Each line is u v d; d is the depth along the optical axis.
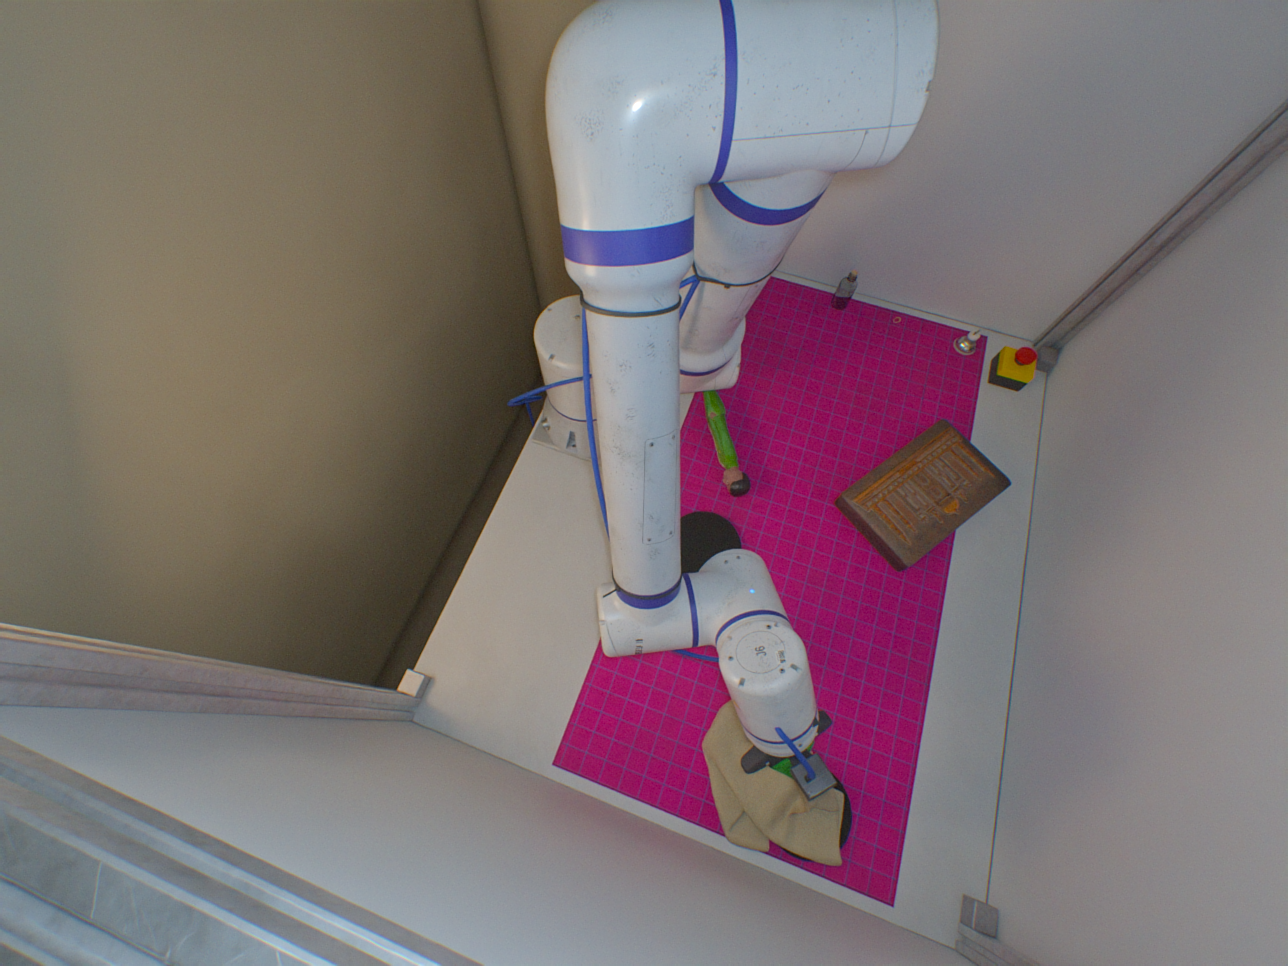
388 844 0.371
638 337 0.486
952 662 1.036
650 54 0.362
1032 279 1.171
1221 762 0.622
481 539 1.125
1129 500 0.891
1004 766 0.966
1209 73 0.806
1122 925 0.669
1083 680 0.858
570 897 0.409
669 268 0.448
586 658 1.039
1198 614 0.709
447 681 1.024
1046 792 0.854
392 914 0.280
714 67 0.366
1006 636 1.053
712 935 0.454
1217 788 0.617
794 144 0.405
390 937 0.173
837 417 1.227
